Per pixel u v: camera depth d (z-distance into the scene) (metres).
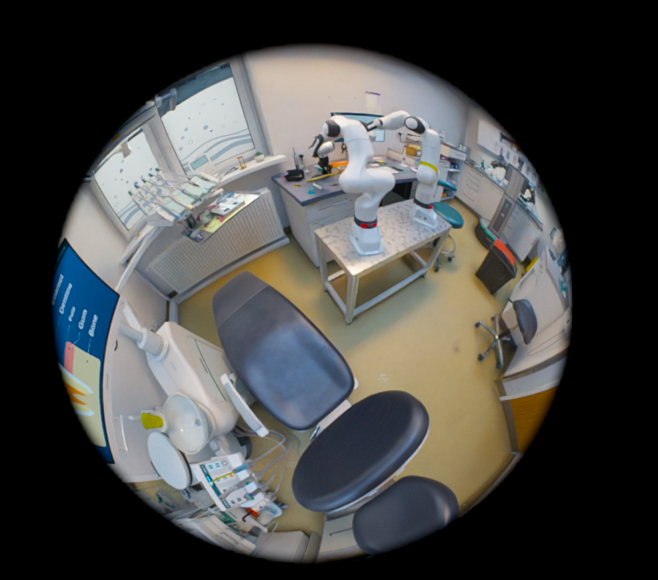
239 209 0.810
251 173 1.179
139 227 1.029
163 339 0.621
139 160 0.534
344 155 1.340
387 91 0.625
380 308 1.359
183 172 0.944
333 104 0.793
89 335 0.142
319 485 0.277
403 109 0.842
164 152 0.665
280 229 1.646
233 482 0.335
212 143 0.884
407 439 0.266
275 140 0.997
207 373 0.754
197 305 1.642
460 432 0.732
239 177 1.069
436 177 0.629
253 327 0.913
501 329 1.018
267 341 0.866
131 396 0.615
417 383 1.033
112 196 0.552
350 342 1.266
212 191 0.663
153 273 1.353
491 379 0.848
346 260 0.824
